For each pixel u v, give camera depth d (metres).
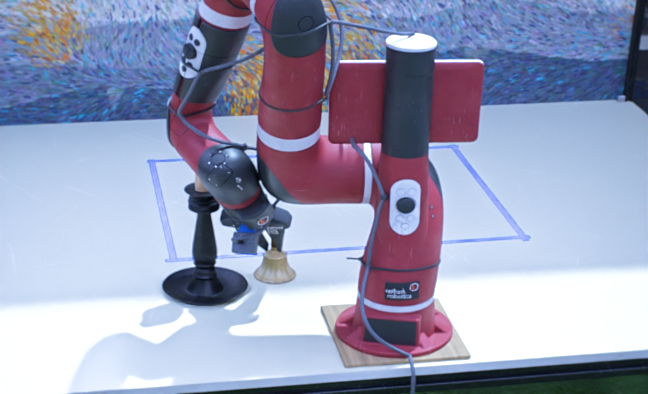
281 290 2.709
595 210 3.092
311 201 2.460
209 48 2.344
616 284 2.766
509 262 2.844
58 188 3.134
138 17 3.414
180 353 2.480
